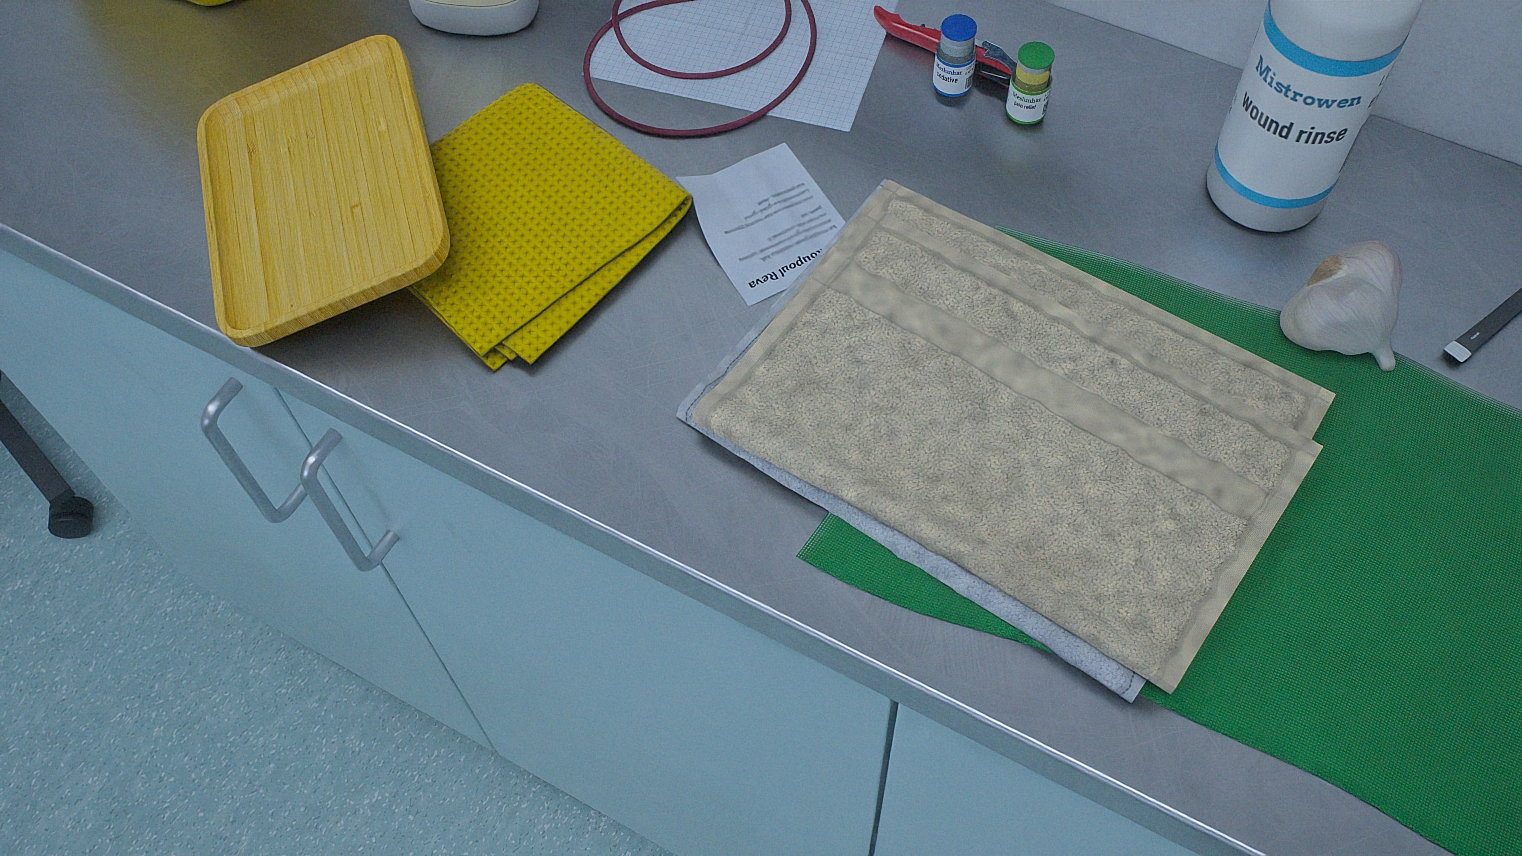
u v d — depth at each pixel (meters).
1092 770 0.657
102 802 1.576
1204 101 0.870
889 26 0.898
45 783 1.589
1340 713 0.666
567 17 0.924
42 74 0.911
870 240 0.801
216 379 0.909
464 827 1.550
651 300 0.804
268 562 1.288
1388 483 0.729
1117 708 0.672
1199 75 0.881
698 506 0.734
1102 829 0.740
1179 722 0.667
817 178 0.847
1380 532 0.715
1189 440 0.727
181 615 1.691
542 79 0.895
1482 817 0.639
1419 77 0.827
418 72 0.902
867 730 0.806
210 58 0.914
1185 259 0.808
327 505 0.887
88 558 1.734
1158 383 0.745
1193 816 0.644
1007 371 0.752
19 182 0.863
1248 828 0.641
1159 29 0.893
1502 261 0.800
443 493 0.857
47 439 1.825
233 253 0.813
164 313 0.813
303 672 1.649
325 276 0.787
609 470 0.747
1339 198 0.827
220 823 1.560
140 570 1.724
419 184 0.803
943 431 0.734
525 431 0.761
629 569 0.794
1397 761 0.654
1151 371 0.749
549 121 0.859
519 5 0.900
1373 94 0.726
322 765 1.591
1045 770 0.680
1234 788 0.650
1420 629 0.687
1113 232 0.819
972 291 0.779
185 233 0.839
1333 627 0.689
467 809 1.560
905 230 0.804
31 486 1.789
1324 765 0.654
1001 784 0.764
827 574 0.712
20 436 1.694
